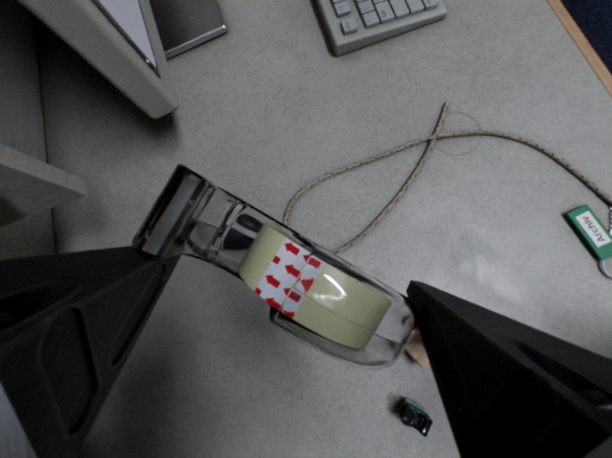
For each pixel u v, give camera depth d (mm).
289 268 87
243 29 422
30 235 365
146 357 344
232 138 388
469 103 348
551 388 51
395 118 358
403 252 324
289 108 384
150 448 322
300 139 372
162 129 408
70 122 436
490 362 64
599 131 319
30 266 60
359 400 300
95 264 67
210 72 416
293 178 362
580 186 310
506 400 59
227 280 348
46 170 256
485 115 342
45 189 264
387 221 334
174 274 360
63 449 51
